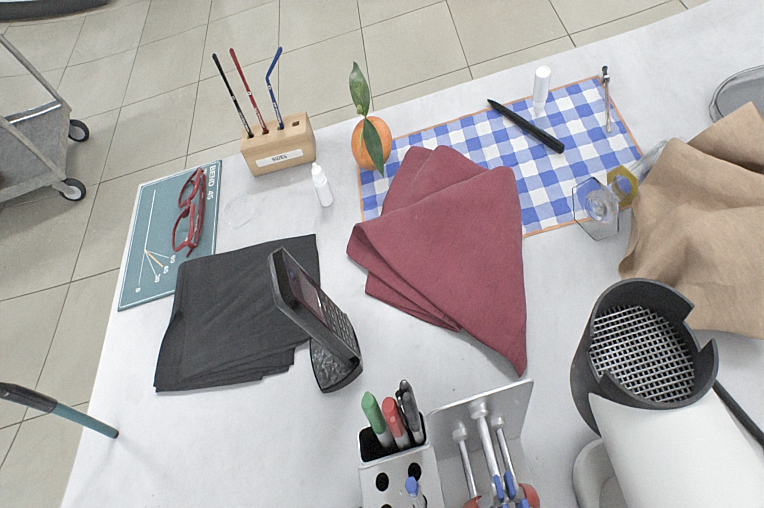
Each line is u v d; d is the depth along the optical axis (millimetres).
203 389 501
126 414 506
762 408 386
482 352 456
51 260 1798
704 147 477
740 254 374
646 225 471
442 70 1875
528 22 1911
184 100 2155
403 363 467
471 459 375
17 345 1615
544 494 385
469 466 317
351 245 545
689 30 615
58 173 1808
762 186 398
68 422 1420
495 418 325
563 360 436
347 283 530
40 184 1809
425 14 2092
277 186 634
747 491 247
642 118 559
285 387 482
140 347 547
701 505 248
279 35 2261
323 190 573
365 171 612
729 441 260
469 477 313
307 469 436
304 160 638
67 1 2801
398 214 538
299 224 591
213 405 489
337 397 464
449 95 652
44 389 1500
